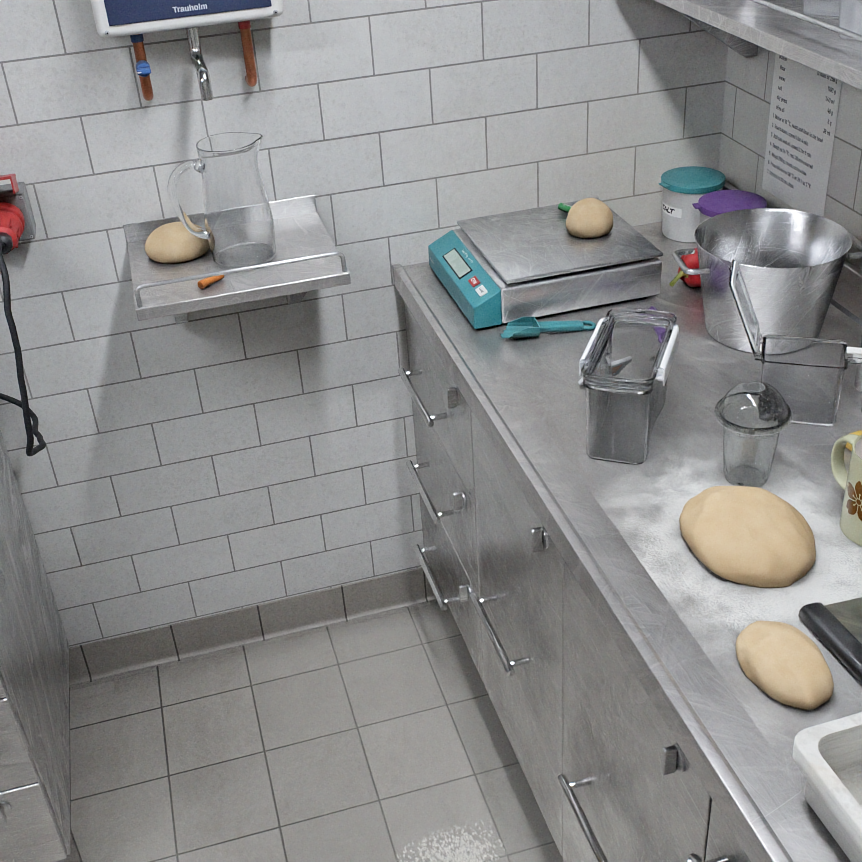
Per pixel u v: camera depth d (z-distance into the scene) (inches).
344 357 91.22
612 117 86.87
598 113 86.38
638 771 55.92
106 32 69.46
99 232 80.54
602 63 84.40
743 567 53.56
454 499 82.12
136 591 97.42
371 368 92.44
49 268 80.88
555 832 75.53
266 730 94.16
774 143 82.79
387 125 82.31
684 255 81.11
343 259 74.11
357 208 84.97
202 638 101.87
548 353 74.84
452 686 97.10
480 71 82.15
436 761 90.24
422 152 84.11
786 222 76.14
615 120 87.07
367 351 91.52
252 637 103.38
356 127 81.75
